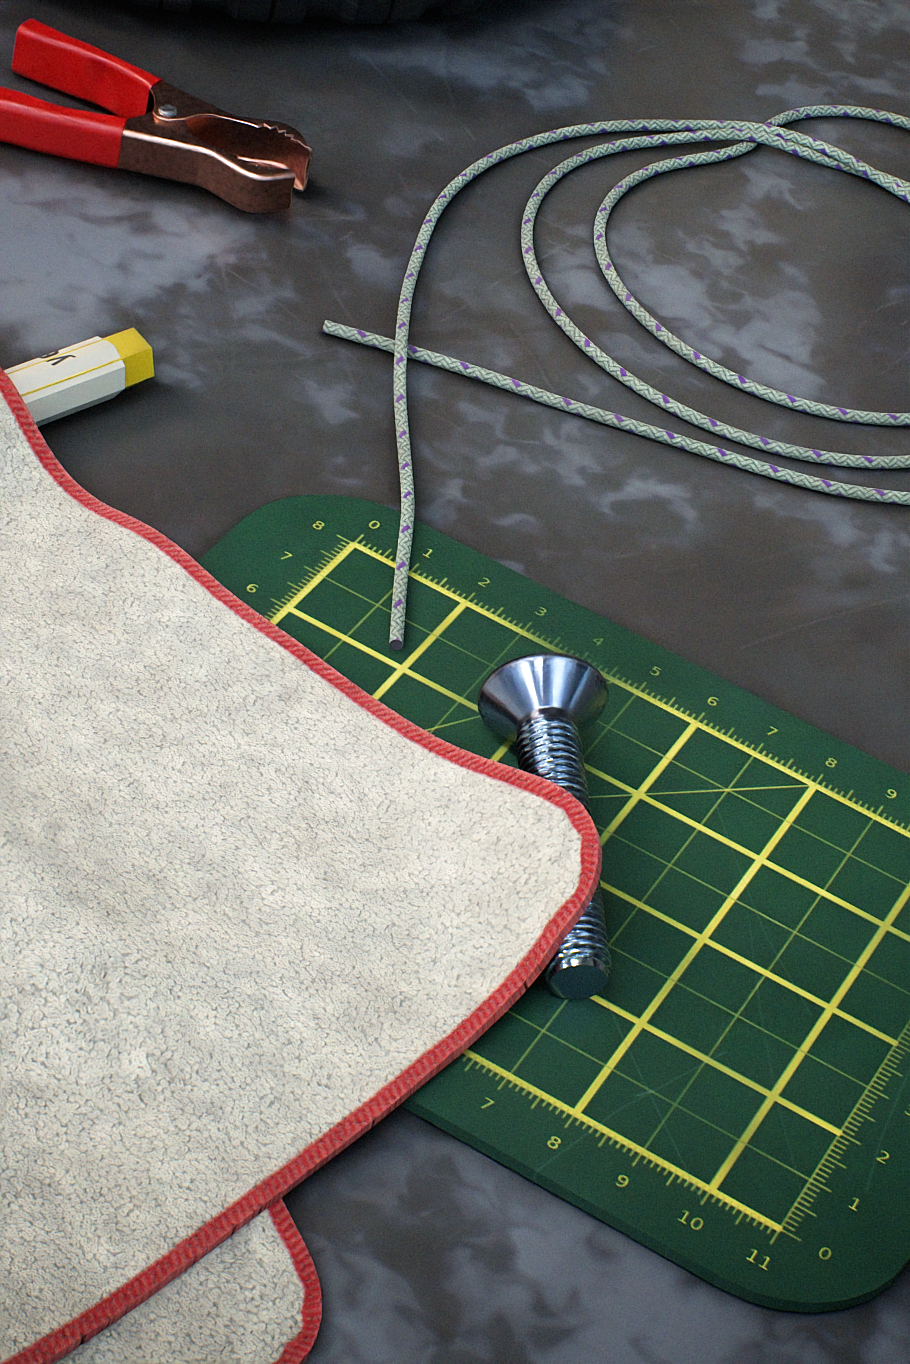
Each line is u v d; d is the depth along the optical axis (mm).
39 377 661
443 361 710
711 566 680
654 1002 576
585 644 647
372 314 724
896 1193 554
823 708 652
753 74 840
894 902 609
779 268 773
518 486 687
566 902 570
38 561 630
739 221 785
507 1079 555
